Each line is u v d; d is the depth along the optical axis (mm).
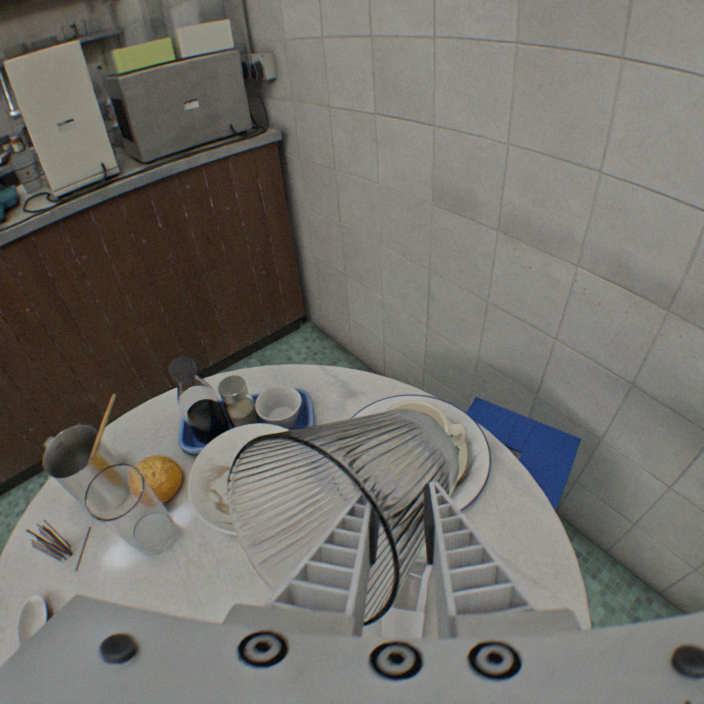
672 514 843
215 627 63
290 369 709
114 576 454
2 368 1143
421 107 902
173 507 527
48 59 870
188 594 439
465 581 100
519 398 1122
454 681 51
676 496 816
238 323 1693
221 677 53
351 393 661
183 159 1213
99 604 66
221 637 61
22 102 886
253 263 1594
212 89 1205
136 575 456
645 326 729
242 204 1436
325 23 976
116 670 51
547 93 661
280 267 1686
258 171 1406
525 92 693
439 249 1101
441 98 847
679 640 50
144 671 52
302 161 1401
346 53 983
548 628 70
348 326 1724
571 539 1140
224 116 1280
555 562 437
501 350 1094
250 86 1414
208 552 479
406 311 1357
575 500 1111
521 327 1000
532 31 614
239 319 1687
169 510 524
